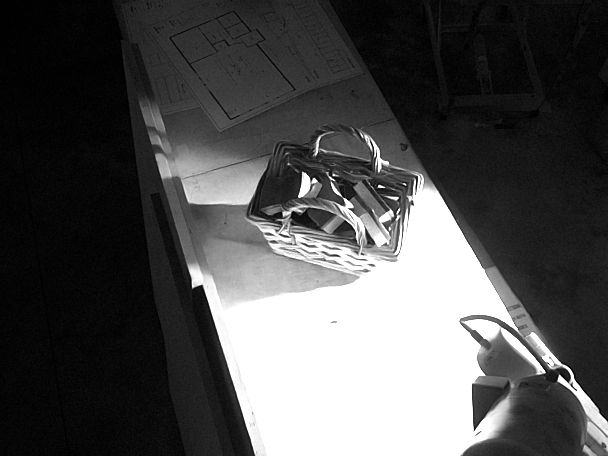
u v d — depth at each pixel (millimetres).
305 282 1276
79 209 2514
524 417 593
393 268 1290
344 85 1555
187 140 1471
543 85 2828
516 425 576
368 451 1104
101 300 2306
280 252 1294
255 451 908
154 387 2135
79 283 2343
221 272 1290
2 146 2686
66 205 2525
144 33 1659
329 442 1112
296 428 1125
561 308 2266
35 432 2062
